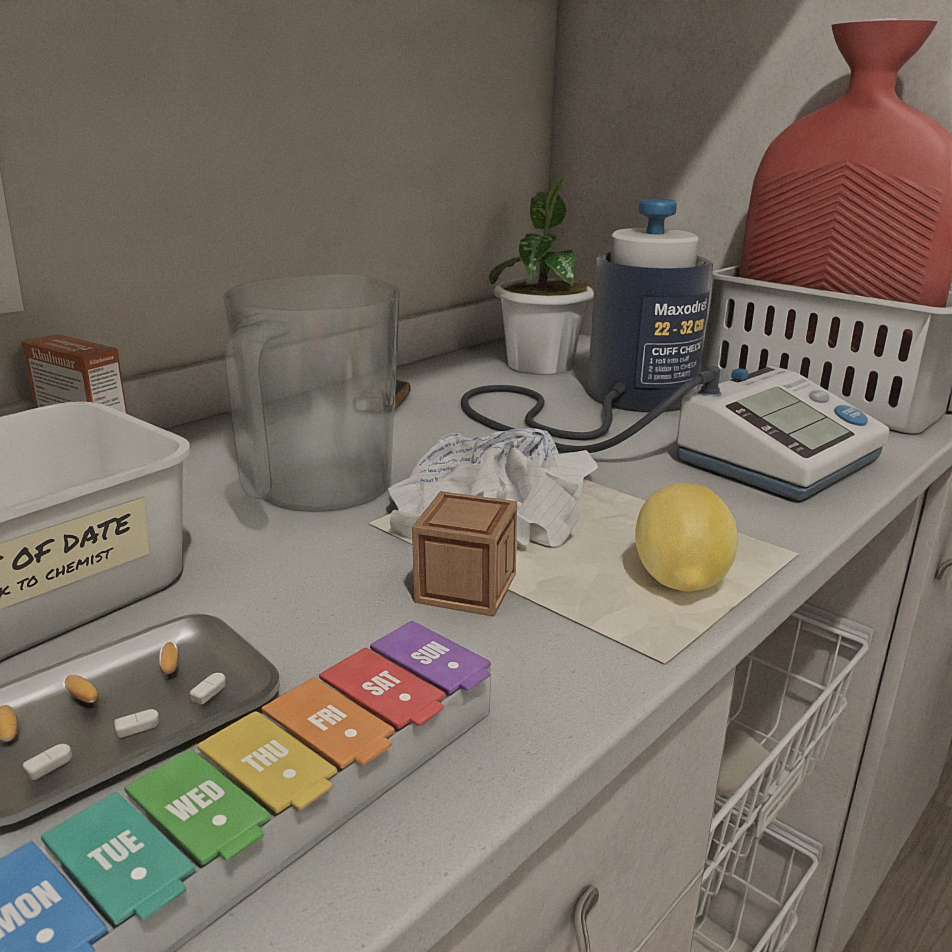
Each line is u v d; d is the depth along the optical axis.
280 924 0.310
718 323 0.879
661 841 0.525
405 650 0.411
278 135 0.780
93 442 0.570
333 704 0.373
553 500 0.579
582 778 0.388
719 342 0.885
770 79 0.866
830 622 0.962
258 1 0.731
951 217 0.734
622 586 0.528
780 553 0.570
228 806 0.319
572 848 0.430
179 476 0.499
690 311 0.797
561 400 0.860
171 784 0.328
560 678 0.444
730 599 0.516
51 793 0.351
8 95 0.613
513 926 0.405
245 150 0.760
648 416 0.672
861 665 0.961
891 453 0.742
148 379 0.741
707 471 0.699
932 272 0.752
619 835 0.472
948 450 0.760
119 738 0.391
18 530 0.429
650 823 0.502
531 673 0.448
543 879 0.415
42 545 0.442
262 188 0.783
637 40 0.949
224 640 0.458
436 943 0.332
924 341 0.750
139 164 0.695
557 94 1.037
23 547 0.434
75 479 0.577
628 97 0.976
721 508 0.508
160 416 0.760
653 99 0.956
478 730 0.407
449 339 1.009
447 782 0.375
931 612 0.987
